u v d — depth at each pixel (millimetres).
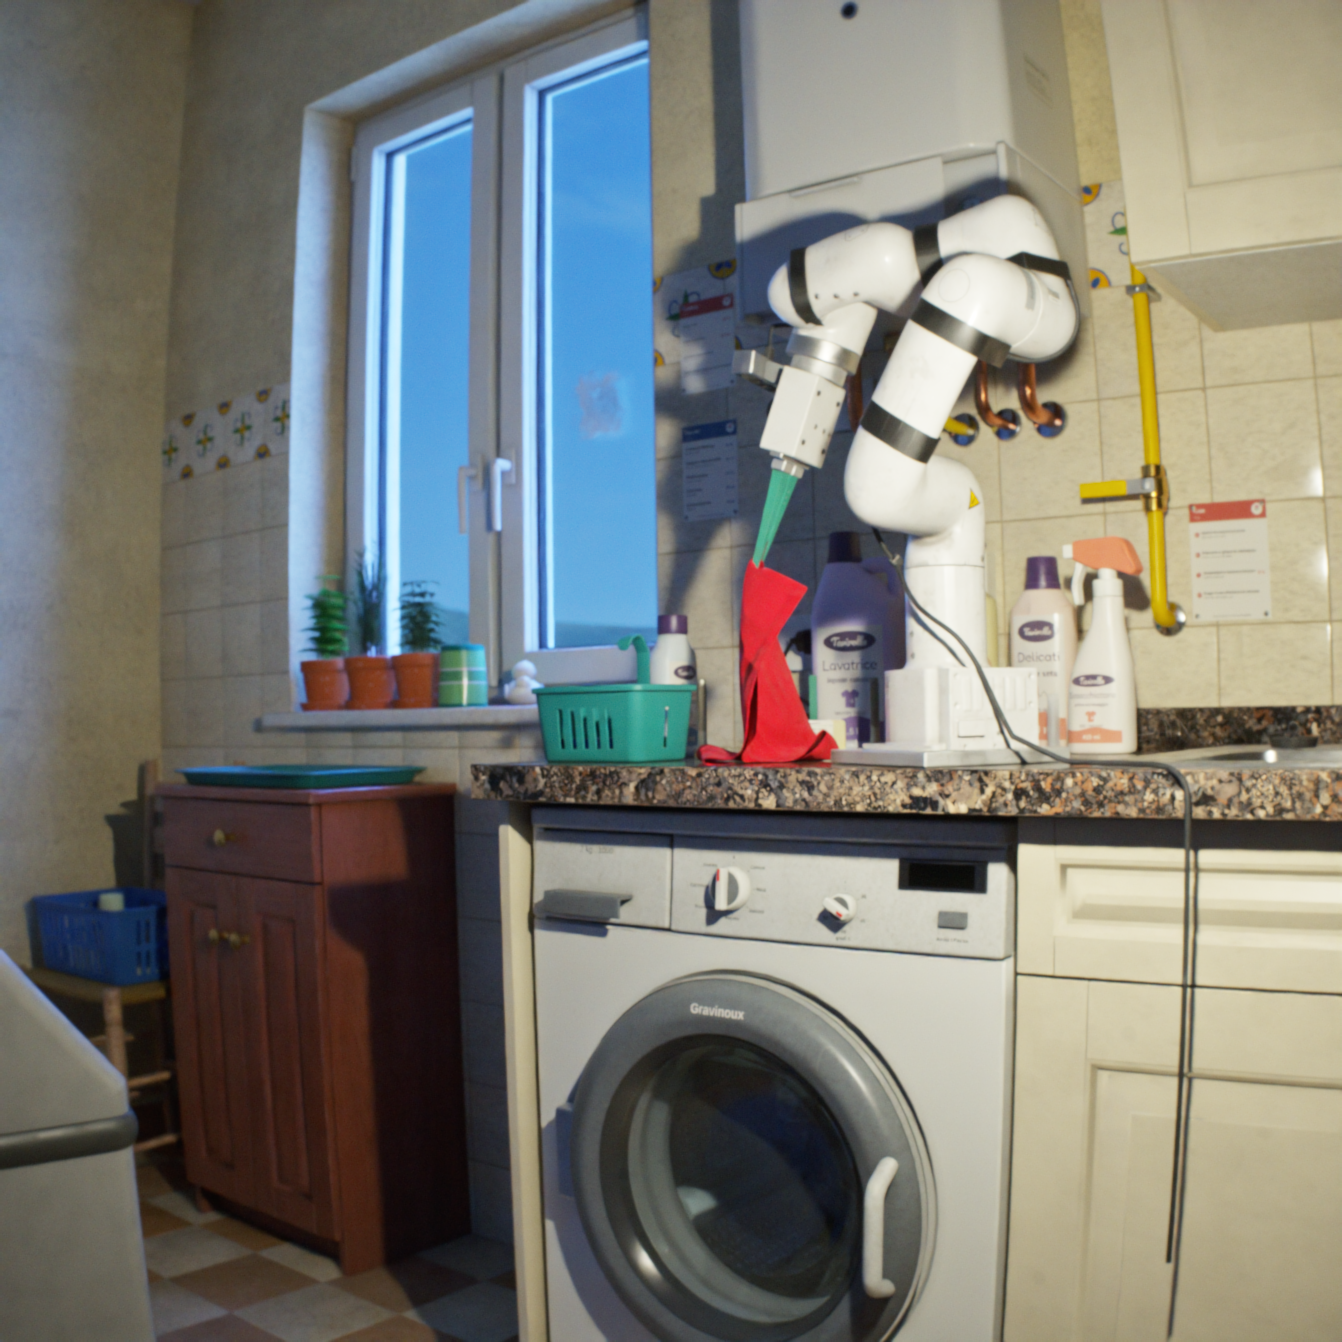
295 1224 2347
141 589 3098
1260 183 1315
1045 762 1332
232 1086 2447
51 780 2907
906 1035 1348
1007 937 1289
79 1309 1062
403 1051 2415
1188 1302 1137
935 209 1635
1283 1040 1093
